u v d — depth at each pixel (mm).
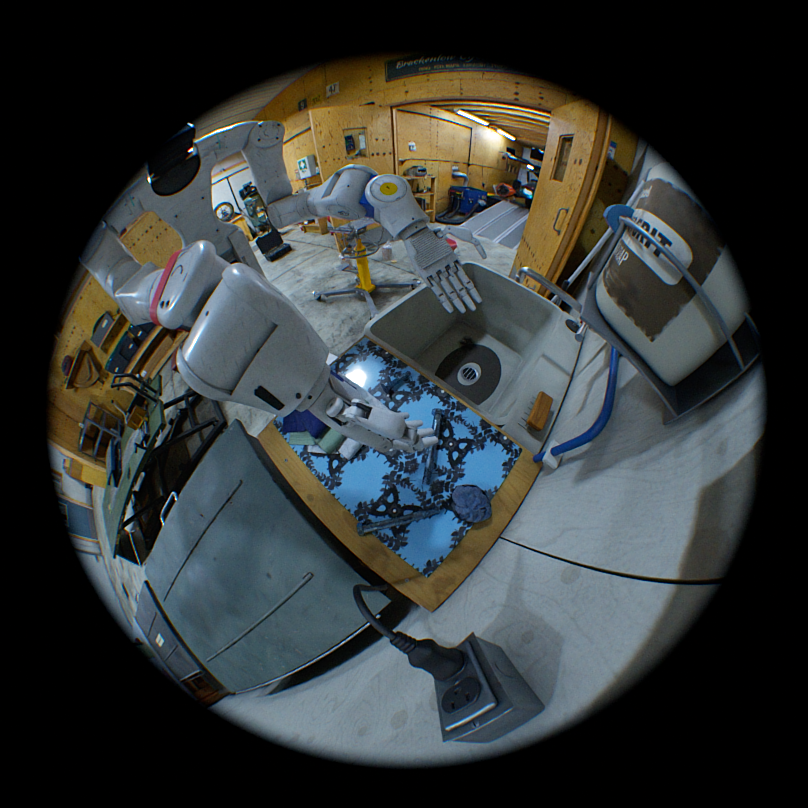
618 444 174
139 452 693
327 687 145
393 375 440
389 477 356
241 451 369
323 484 350
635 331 97
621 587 60
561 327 564
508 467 356
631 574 60
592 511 155
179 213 127
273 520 315
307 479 355
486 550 298
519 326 794
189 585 213
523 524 274
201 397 1491
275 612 232
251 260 387
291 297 1994
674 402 90
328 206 239
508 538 281
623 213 176
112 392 1084
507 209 2863
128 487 568
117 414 1268
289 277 2214
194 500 315
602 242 454
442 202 3025
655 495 83
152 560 205
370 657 217
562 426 384
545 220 934
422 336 831
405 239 292
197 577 231
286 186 289
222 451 368
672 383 87
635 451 137
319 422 365
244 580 254
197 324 94
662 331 74
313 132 656
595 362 373
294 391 150
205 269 87
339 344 1643
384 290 1935
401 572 288
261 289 101
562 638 65
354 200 230
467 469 358
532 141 1608
